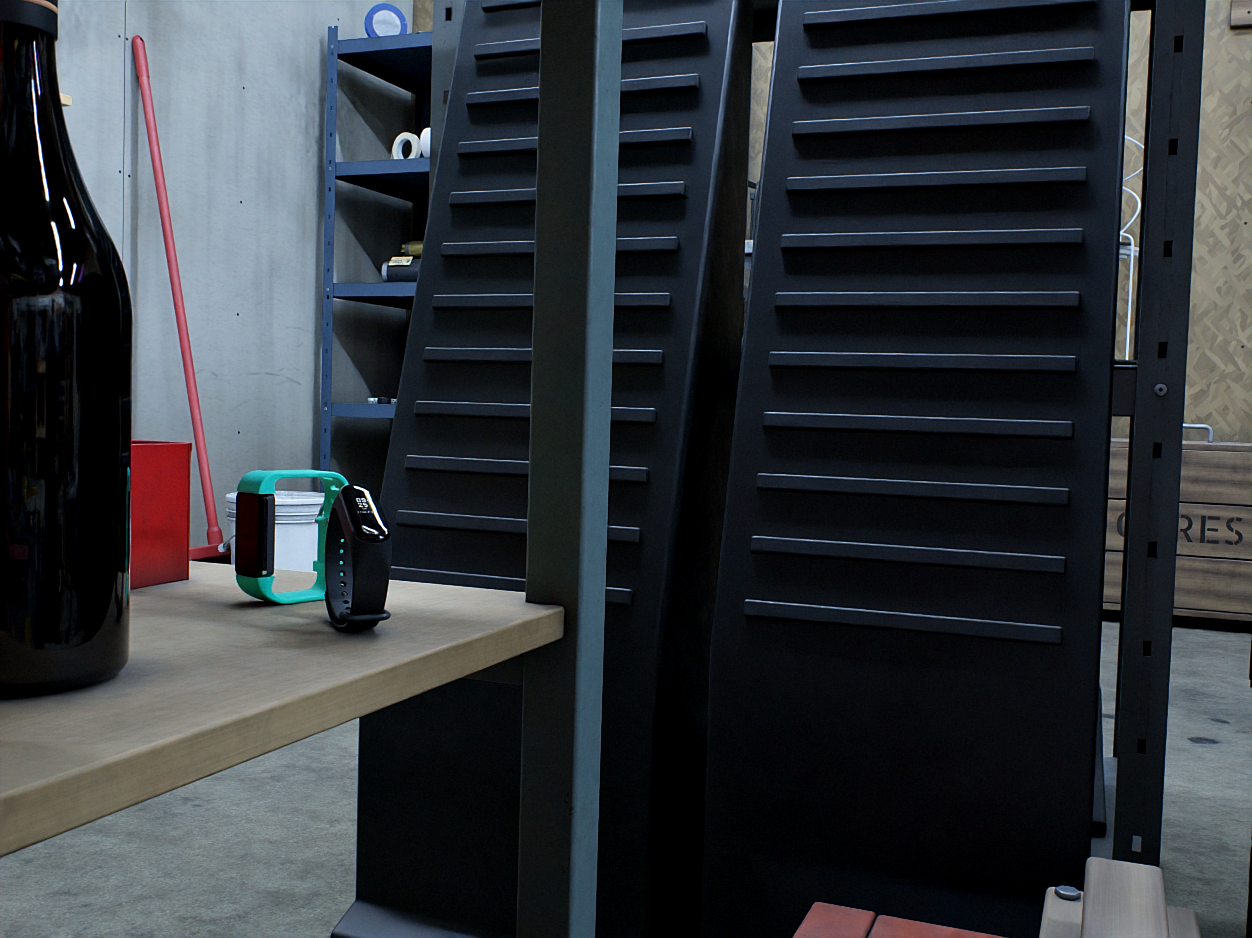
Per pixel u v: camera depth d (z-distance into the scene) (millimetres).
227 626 574
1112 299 816
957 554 808
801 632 837
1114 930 556
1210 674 2234
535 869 674
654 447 902
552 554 664
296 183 3416
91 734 388
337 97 3573
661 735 885
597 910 894
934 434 833
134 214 2864
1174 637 2607
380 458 3872
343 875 1170
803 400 872
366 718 971
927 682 804
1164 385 923
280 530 2607
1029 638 782
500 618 618
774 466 869
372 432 3823
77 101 2694
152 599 642
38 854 1199
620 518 900
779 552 849
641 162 960
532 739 672
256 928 1048
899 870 815
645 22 987
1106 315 814
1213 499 2679
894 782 814
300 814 1337
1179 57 913
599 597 681
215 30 3087
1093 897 593
